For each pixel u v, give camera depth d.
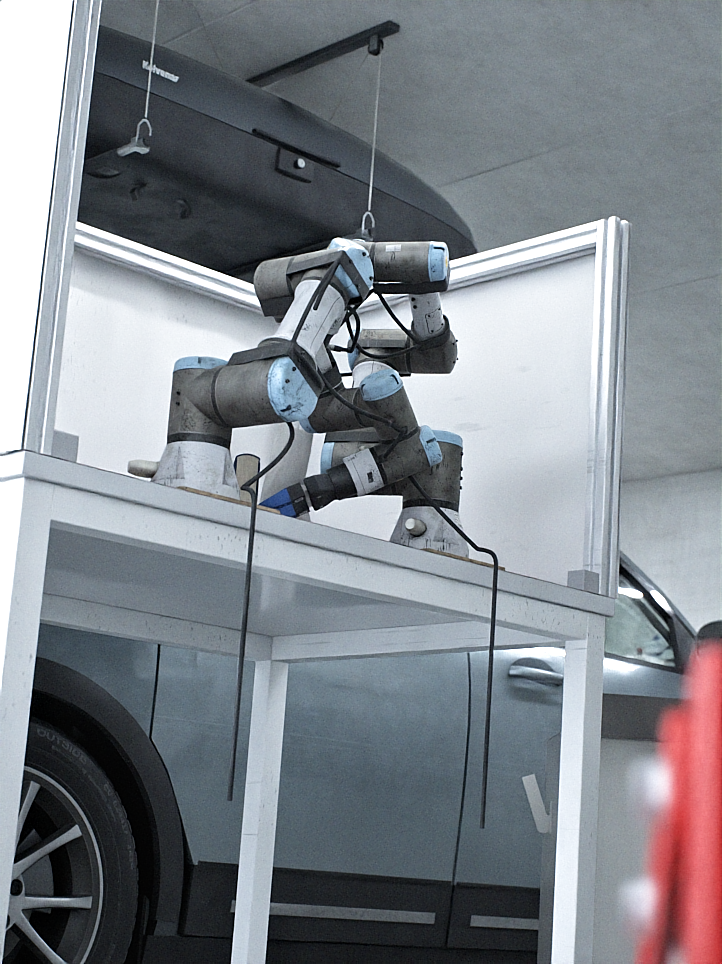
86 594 3.156
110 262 3.422
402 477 2.731
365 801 4.018
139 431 3.430
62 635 3.518
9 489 2.261
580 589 2.958
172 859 3.646
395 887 4.068
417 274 2.840
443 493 2.831
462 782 4.230
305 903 3.887
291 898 3.861
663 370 7.889
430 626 3.220
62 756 3.486
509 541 3.203
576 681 2.955
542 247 3.248
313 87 5.350
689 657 4.978
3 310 2.331
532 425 3.225
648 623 9.674
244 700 3.804
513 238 6.450
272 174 4.732
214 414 2.511
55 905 3.460
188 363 2.542
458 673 4.267
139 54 4.480
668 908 0.538
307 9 4.879
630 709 3.538
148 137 4.308
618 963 3.489
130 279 3.460
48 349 2.290
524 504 3.199
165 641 3.343
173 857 3.648
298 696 3.908
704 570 9.482
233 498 2.477
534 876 4.384
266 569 2.512
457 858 4.205
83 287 3.380
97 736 3.618
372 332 3.028
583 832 2.896
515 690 4.392
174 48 5.162
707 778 0.451
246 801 3.479
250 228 4.869
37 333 2.271
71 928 3.503
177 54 4.605
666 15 4.775
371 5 4.832
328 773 3.948
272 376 2.444
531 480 3.200
